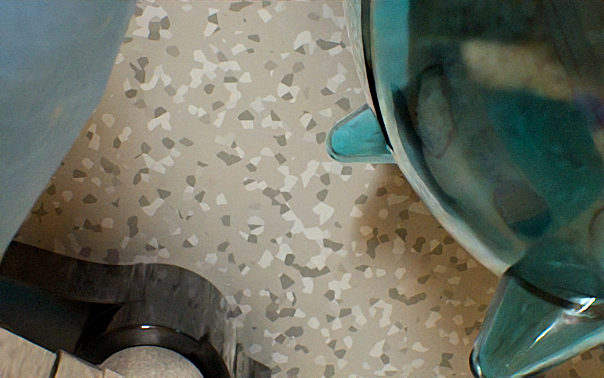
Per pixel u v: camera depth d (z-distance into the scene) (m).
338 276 0.308
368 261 0.306
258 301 0.310
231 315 0.309
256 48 0.286
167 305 0.291
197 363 0.294
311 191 0.299
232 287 0.309
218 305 0.303
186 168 0.297
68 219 0.302
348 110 0.292
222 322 0.300
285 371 0.318
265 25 0.284
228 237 0.304
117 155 0.296
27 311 0.292
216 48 0.286
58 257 0.303
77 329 0.294
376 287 0.309
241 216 0.302
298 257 0.306
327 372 0.318
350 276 0.308
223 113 0.292
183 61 0.287
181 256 0.306
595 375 0.319
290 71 0.288
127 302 0.292
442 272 0.308
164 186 0.299
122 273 0.302
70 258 0.304
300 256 0.306
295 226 0.303
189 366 0.285
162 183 0.298
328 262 0.306
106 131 0.293
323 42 0.286
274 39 0.285
